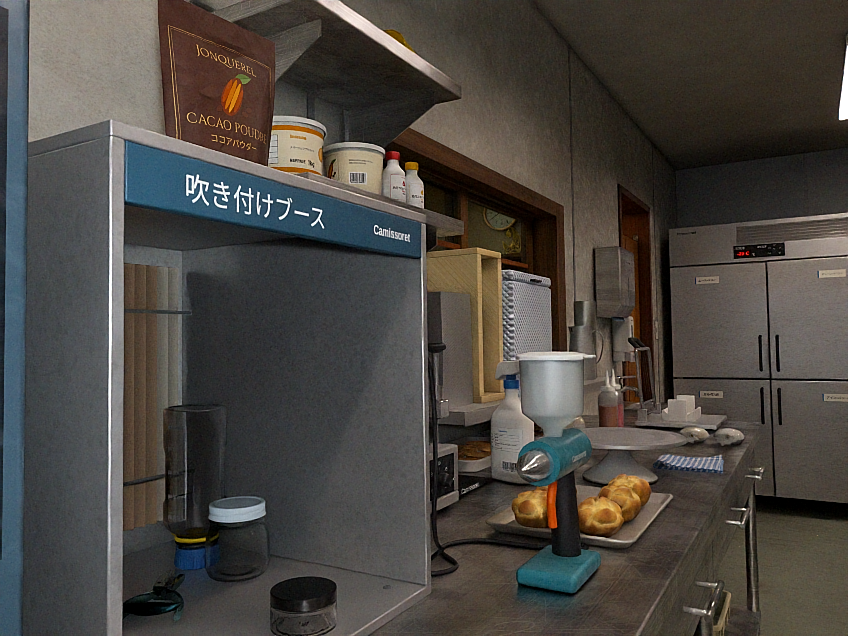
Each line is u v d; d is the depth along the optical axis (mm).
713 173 5258
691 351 4553
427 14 1900
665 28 2903
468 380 1623
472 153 2125
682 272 4597
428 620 745
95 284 469
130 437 942
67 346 483
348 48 1202
